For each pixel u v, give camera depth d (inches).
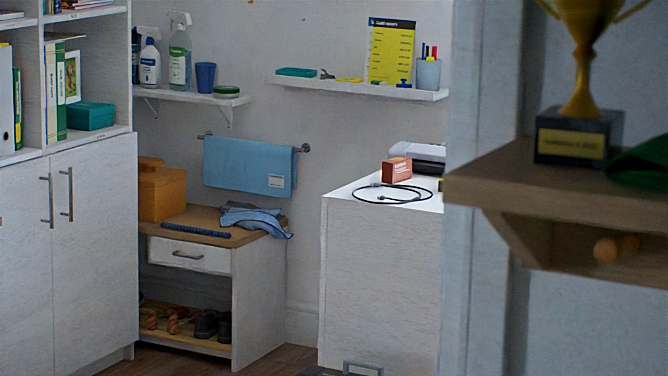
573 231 51.37
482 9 51.41
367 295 145.76
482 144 52.44
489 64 51.69
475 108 52.30
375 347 146.56
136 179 181.08
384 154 183.20
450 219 53.95
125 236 180.51
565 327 53.03
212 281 199.43
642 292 51.39
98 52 179.30
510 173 45.68
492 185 44.67
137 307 185.10
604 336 52.39
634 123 50.28
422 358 144.30
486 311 53.72
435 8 175.97
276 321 191.86
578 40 46.56
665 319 51.20
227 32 190.24
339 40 182.88
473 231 53.39
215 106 193.43
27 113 164.24
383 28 179.45
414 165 155.72
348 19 181.70
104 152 174.08
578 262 51.52
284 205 191.58
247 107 191.16
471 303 53.98
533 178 45.06
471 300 53.98
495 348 53.86
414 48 178.33
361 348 147.34
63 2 169.90
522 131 52.25
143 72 192.55
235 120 192.43
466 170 45.95
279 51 187.21
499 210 44.75
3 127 159.30
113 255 178.65
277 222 188.05
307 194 189.61
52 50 165.55
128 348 186.58
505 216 46.82
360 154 184.79
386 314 145.19
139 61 195.09
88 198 172.33
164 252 184.35
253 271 184.24
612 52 50.14
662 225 42.44
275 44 187.27
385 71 179.58
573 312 52.76
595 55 46.66
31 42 161.93
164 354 189.36
